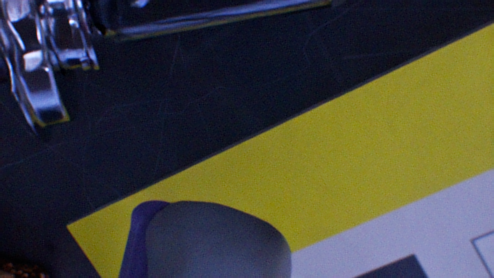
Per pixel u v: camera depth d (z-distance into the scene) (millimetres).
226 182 186
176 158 188
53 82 142
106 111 185
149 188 190
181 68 179
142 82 181
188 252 74
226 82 179
